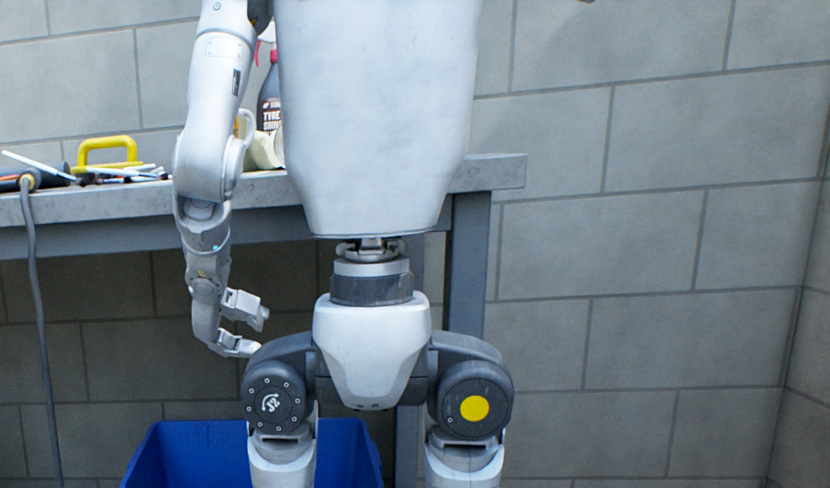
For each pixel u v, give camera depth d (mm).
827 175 1328
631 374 1501
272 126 1344
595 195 1414
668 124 1357
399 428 1513
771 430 1484
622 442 1545
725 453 1514
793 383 1428
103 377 1719
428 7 635
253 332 1620
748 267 1404
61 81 1534
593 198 1417
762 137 1336
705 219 1393
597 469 1572
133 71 1501
